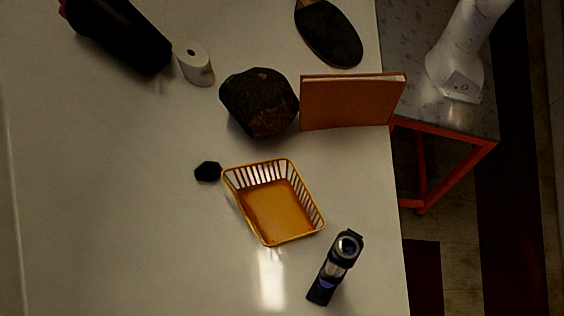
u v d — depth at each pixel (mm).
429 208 1832
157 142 599
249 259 663
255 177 647
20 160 509
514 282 2138
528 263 2219
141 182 583
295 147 725
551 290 2323
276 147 704
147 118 594
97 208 551
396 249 838
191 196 620
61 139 534
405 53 928
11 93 509
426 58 955
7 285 484
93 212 548
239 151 667
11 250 493
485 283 2008
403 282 842
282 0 732
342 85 639
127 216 570
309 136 742
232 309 642
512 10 2307
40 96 525
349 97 684
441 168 1894
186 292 606
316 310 725
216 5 663
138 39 532
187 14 636
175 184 609
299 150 729
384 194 830
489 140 1090
